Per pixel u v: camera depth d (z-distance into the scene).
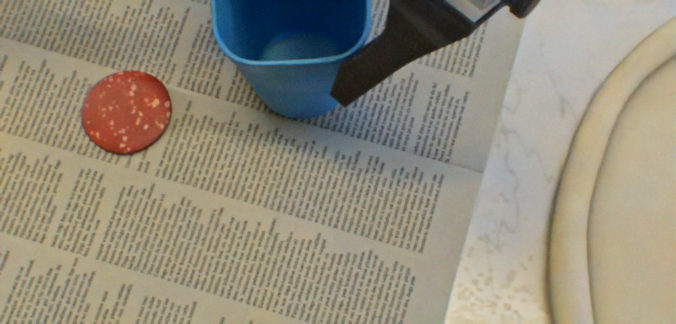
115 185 0.462
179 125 0.469
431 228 0.454
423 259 0.451
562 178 0.451
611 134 0.460
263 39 0.467
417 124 0.468
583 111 0.470
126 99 0.471
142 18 0.484
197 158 0.465
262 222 0.456
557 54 0.477
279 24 0.467
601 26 0.481
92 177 0.463
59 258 0.453
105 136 0.465
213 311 0.446
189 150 0.466
